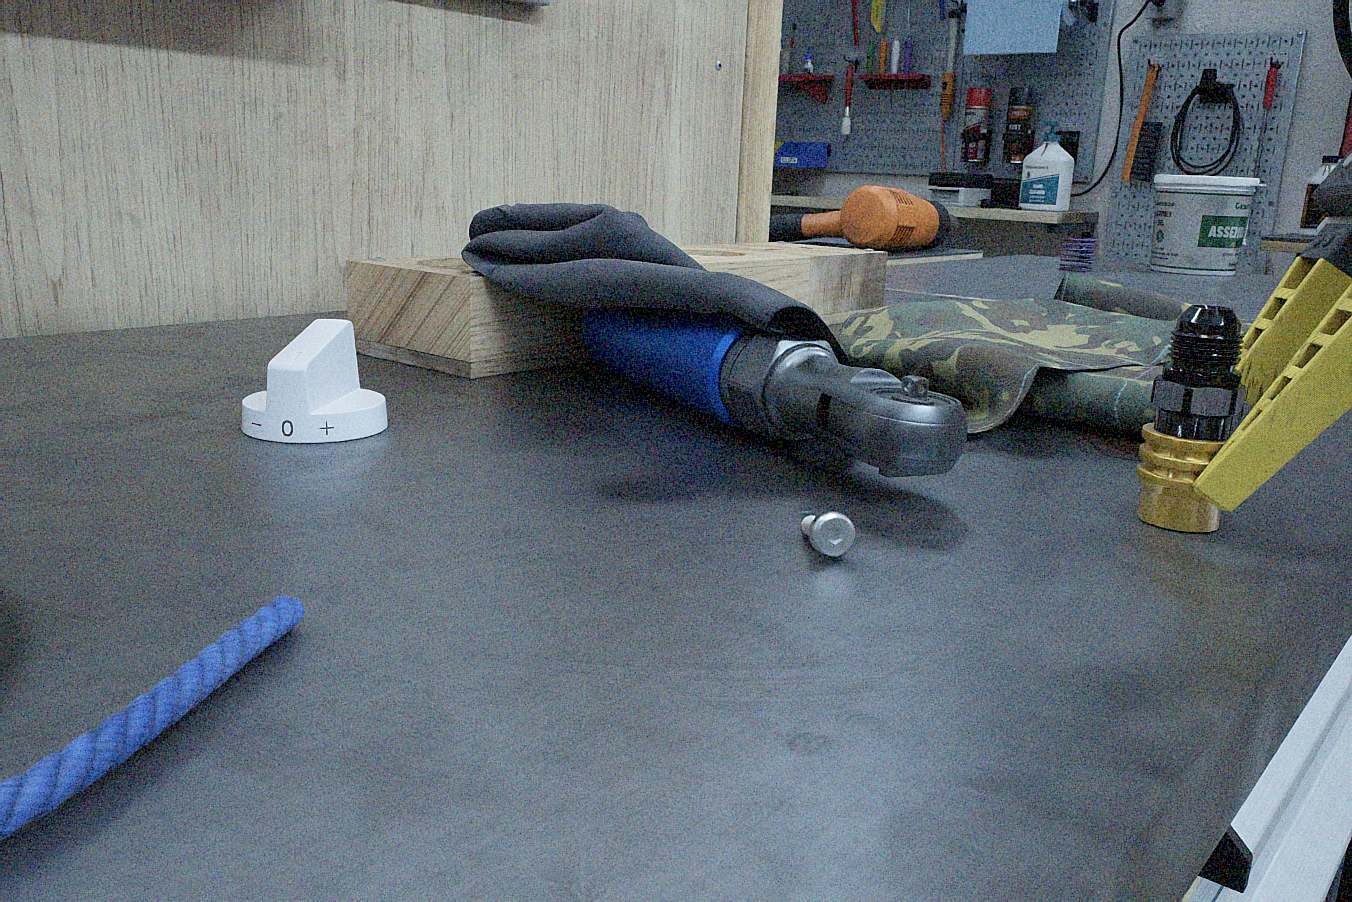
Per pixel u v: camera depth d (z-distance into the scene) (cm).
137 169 59.6
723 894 15.2
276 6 63.9
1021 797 17.8
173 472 33.6
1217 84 275.8
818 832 16.7
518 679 21.2
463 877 15.3
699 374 40.7
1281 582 28.2
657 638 23.3
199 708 19.6
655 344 43.7
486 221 50.2
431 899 14.8
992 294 95.7
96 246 58.8
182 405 42.3
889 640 23.7
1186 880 20.6
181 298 62.8
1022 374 41.8
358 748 18.5
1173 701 21.4
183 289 62.8
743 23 96.3
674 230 94.4
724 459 37.8
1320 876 41.6
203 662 19.6
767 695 20.9
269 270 66.6
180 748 18.2
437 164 74.5
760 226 103.4
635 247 47.4
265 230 65.9
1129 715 20.8
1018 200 315.6
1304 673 27.3
